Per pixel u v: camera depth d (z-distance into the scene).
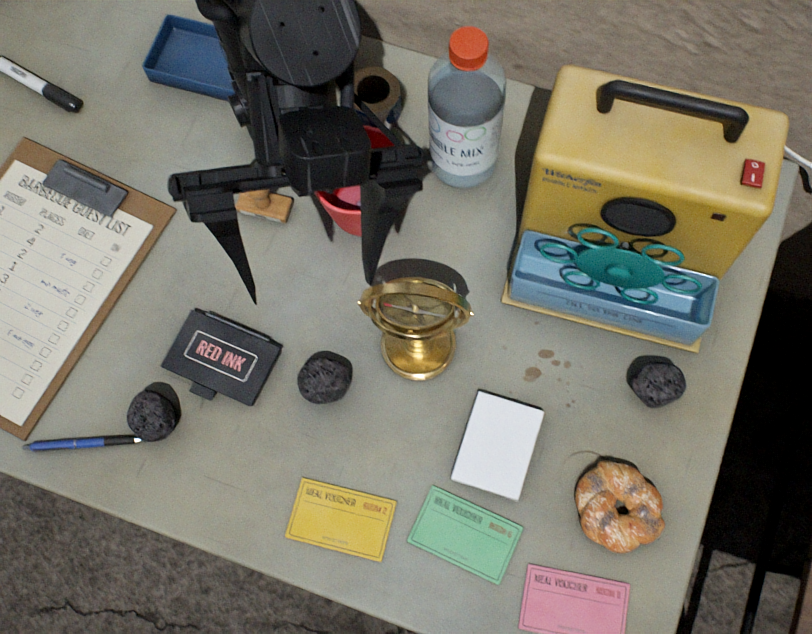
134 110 1.143
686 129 0.856
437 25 1.166
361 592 0.946
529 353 1.024
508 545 0.954
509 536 0.957
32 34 1.185
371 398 1.013
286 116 0.532
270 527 0.970
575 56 1.125
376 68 1.099
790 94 1.050
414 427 1.000
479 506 0.970
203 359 1.017
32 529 1.714
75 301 1.056
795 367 1.753
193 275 1.067
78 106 1.138
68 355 1.036
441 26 1.165
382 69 1.098
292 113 0.535
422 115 1.128
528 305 1.034
